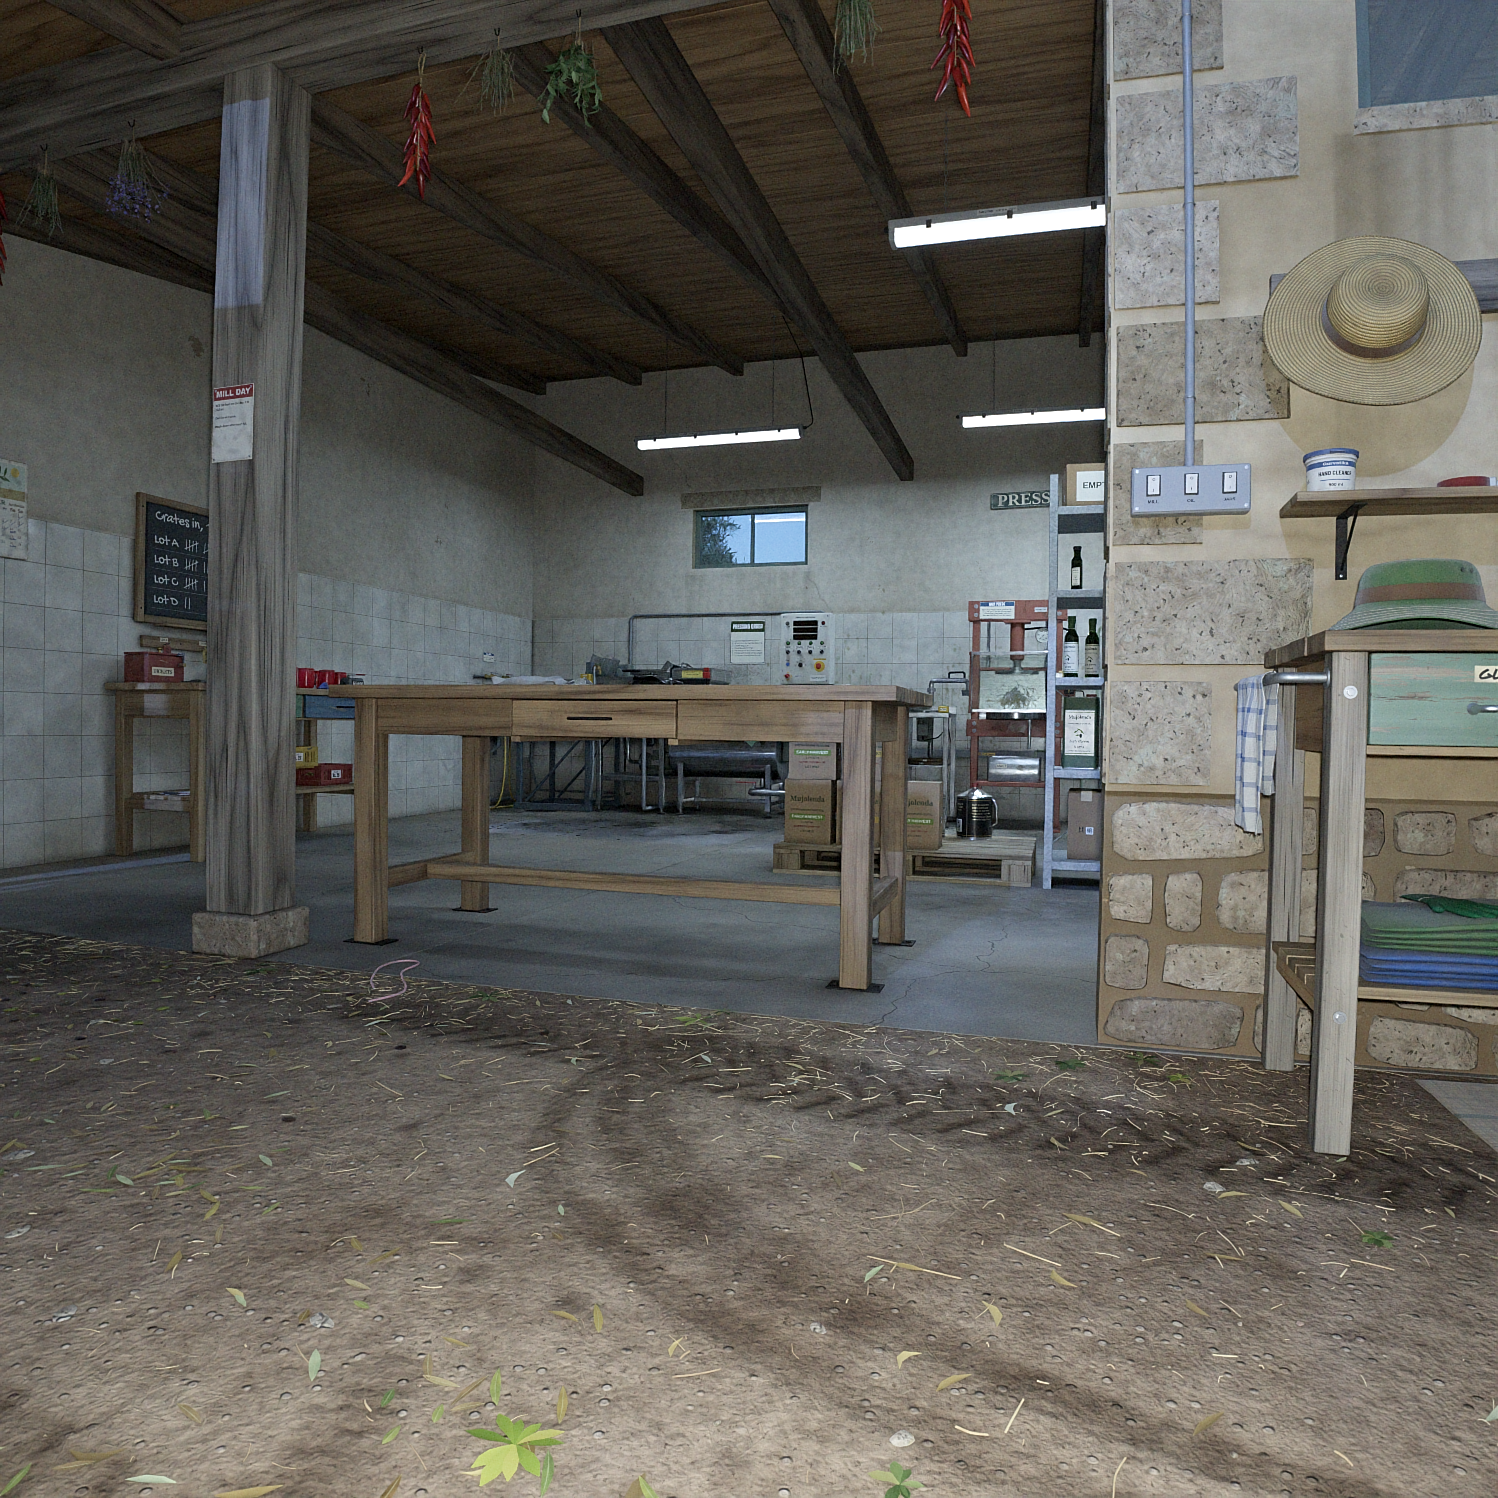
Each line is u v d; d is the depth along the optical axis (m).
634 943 3.197
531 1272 1.257
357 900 3.116
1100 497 4.383
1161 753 2.152
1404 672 1.576
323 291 4.840
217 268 2.905
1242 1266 1.279
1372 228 2.018
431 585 7.524
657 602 8.623
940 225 3.855
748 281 5.658
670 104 3.111
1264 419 2.086
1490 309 1.935
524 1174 1.540
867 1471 0.916
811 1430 0.972
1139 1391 1.030
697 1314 1.174
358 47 2.794
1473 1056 1.988
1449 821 1.999
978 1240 1.353
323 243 4.873
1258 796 1.749
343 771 5.969
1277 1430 0.963
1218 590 2.113
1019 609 7.084
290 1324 1.126
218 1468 0.891
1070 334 7.758
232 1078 1.909
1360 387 1.904
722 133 3.472
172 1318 1.125
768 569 8.328
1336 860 1.615
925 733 7.218
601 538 8.772
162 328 5.164
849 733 2.652
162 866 4.620
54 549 4.626
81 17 2.696
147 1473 0.878
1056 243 5.533
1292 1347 1.101
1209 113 2.099
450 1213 1.406
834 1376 1.059
